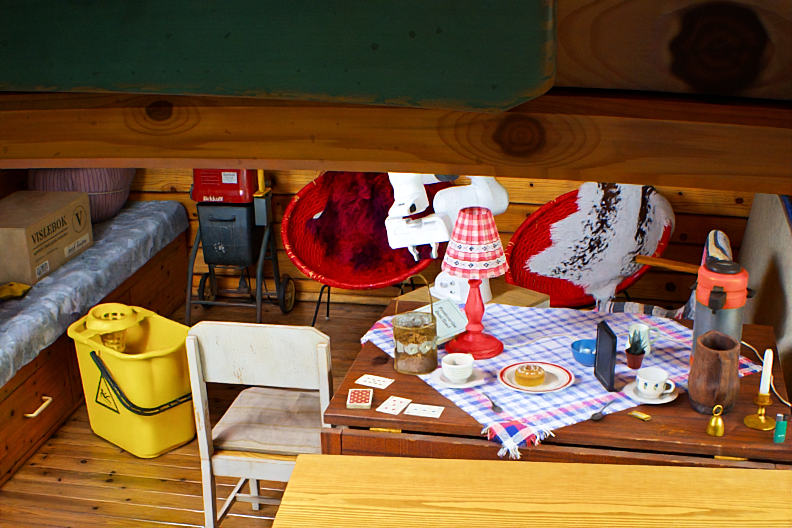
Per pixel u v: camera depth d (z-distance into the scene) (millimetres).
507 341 3279
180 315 5574
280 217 5518
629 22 431
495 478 2100
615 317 3424
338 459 2179
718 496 2020
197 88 435
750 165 432
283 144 471
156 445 4276
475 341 3197
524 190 5191
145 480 4152
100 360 4174
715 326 2975
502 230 5303
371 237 5023
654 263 4066
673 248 5153
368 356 3213
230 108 469
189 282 5308
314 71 422
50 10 432
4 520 3927
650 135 436
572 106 440
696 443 2718
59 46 438
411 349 3179
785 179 431
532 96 409
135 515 3939
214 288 5588
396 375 3097
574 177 455
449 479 2102
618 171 445
